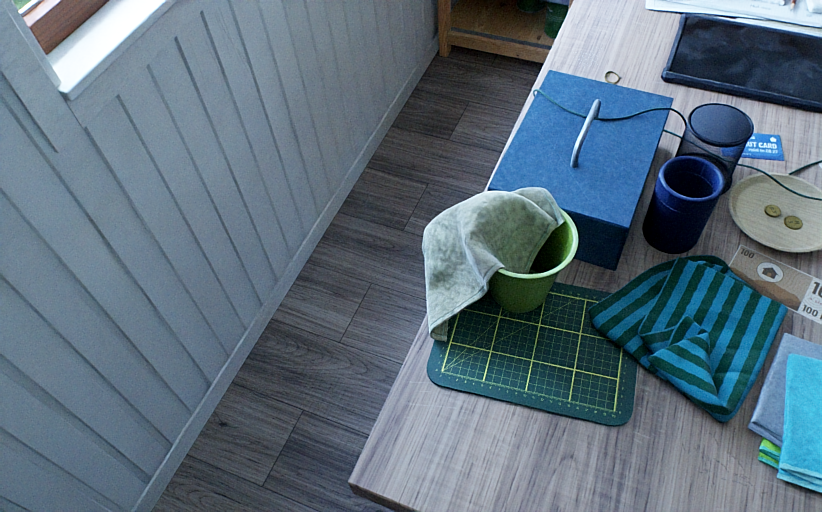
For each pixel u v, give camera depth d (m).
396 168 2.153
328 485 1.553
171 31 1.163
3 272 0.988
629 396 0.737
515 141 0.863
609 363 0.762
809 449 0.675
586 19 1.161
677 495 0.675
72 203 1.083
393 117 2.273
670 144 0.969
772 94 0.995
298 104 1.661
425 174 2.130
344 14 1.764
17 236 0.993
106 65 1.032
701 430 0.714
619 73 1.070
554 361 0.768
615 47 1.110
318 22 1.639
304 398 1.688
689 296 0.797
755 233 0.856
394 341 1.772
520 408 0.740
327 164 1.912
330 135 1.877
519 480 0.693
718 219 0.882
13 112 0.931
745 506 0.665
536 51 2.320
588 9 1.178
